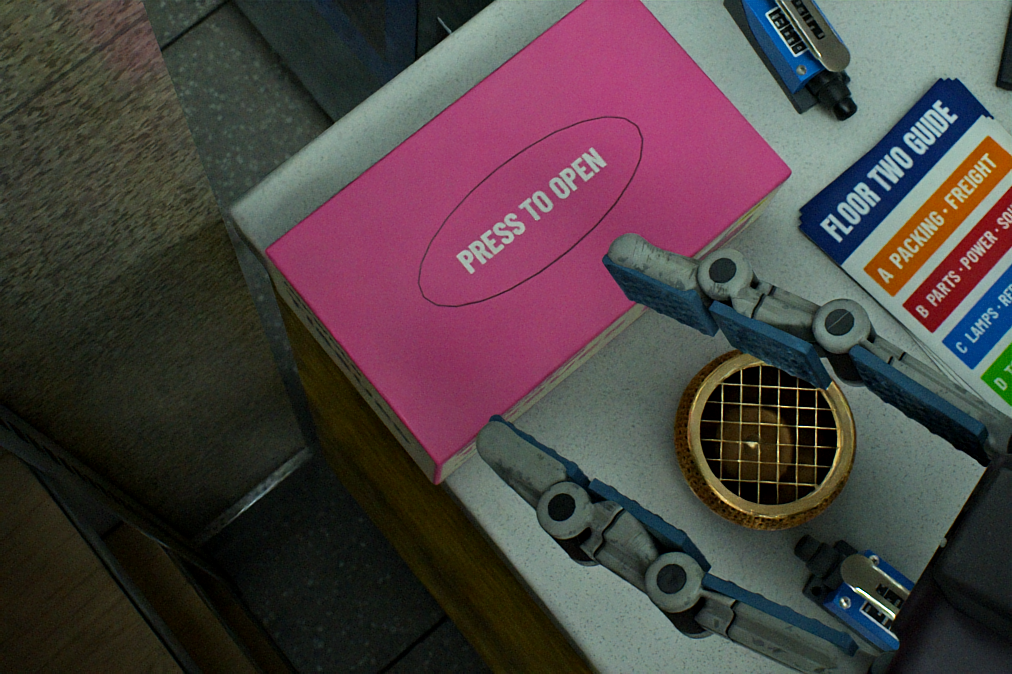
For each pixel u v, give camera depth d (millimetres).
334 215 758
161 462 1230
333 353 791
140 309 879
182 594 1173
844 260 836
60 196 675
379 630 1703
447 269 754
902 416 822
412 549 1401
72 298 788
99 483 983
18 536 742
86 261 760
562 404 816
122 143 675
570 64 781
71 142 639
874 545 805
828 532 806
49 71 576
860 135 857
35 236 692
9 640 731
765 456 798
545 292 753
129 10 581
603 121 775
